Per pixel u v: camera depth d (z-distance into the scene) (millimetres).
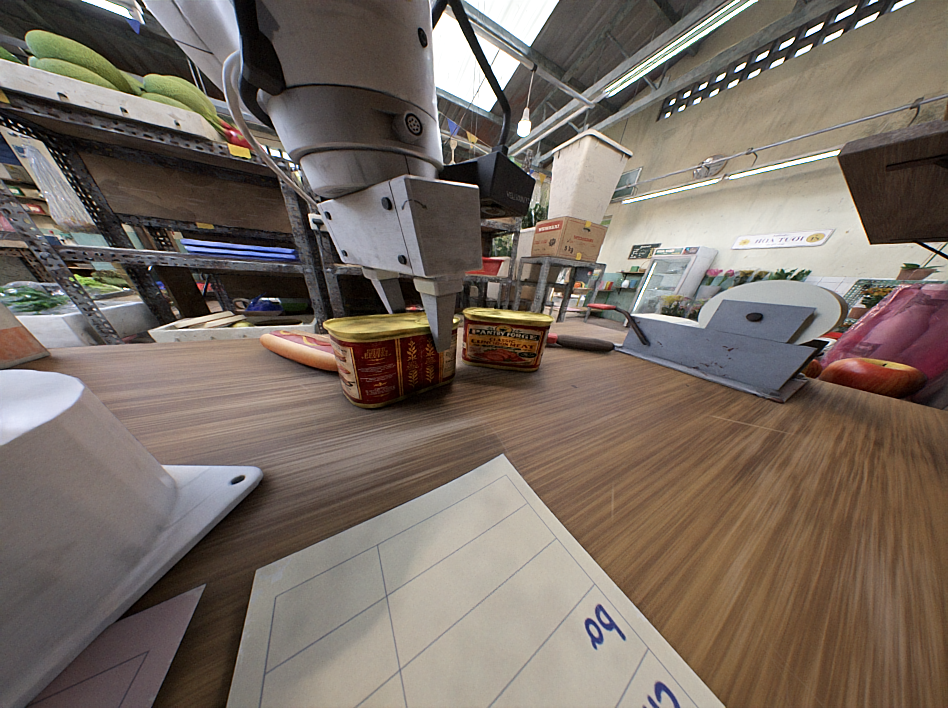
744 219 3079
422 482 116
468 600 74
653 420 185
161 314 1015
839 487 132
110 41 3009
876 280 1624
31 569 53
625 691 60
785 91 2663
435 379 203
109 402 158
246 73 79
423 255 106
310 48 77
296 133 93
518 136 4580
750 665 66
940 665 69
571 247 1493
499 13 2824
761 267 3013
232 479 104
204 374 205
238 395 177
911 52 2071
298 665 60
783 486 130
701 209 3432
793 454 157
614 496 116
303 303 1929
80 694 53
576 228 1439
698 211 3464
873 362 364
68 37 2973
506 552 88
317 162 102
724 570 88
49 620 56
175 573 76
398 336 158
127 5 1101
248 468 110
